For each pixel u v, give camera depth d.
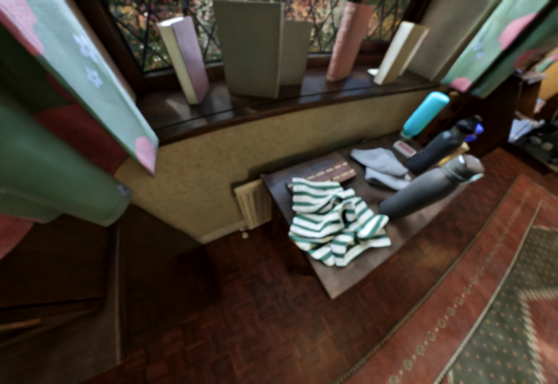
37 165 0.105
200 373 0.668
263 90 0.417
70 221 0.257
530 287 0.923
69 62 0.118
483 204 1.365
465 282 0.949
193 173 0.505
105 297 0.267
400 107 0.781
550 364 0.672
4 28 0.100
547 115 1.714
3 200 0.133
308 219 0.414
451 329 0.794
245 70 0.377
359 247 0.379
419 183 0.311
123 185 0.196
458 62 0.543
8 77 0.109
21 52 0.112
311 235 0.369
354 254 0.364
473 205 1.351
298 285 0.937
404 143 0.623
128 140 0.185
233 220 0.985
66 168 0.125
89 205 0.150
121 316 0.260
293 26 0.358
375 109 0.688
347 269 0.349
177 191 0.535
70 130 0.163
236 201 0.801
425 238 1.140
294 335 0.786
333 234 0.370
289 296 0.900
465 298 0.891
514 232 1.189
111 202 0.173
